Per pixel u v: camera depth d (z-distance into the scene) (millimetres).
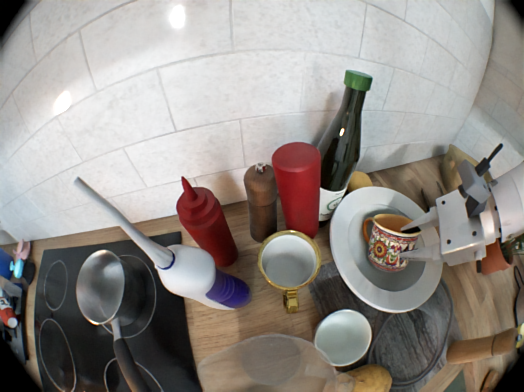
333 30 176
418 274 210
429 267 201
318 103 266
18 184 126
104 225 322
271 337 215
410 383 104
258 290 270
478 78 258
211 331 217
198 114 228
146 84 171
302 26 168
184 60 168
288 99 249
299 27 169
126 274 211
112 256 238
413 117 342
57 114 125
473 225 107
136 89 169
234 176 337
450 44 180
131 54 134
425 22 151
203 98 213
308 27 170
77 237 300
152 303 231
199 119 234
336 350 182
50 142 142
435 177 460
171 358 169
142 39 127
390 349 170
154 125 216
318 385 150
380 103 291
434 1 106
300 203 205
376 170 469
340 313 208
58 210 233
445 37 168
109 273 249
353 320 202
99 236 314
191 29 142
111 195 272
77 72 109
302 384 154
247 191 231
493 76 200
